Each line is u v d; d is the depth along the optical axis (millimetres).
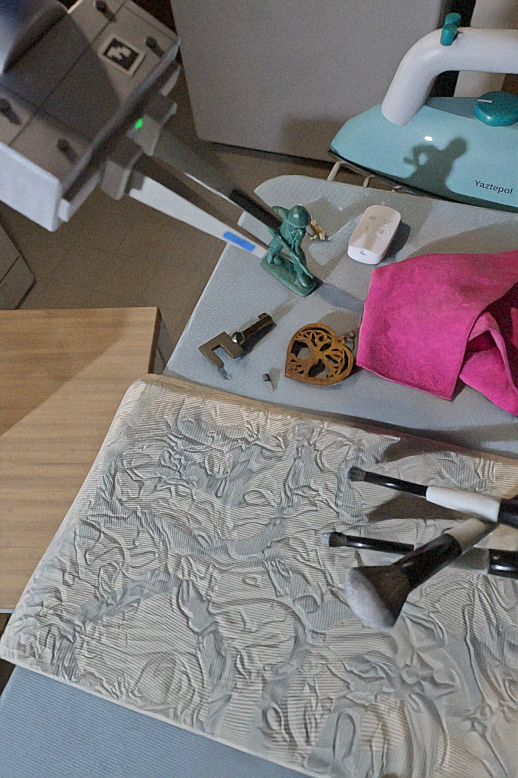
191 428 423
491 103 496
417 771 309
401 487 361
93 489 404
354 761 314
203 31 1544
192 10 1505
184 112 2078
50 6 257
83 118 260
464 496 340
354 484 392
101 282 1700
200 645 349
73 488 506
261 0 1422
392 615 294
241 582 366
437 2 1294
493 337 420
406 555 324
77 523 392
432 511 378
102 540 385
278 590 361
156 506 395
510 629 340
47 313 608
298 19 1431
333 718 324
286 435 414
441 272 447
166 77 303
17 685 348
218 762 320
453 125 504
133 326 591
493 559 333
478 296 425
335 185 542
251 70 1594
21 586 467
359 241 488
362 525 378
